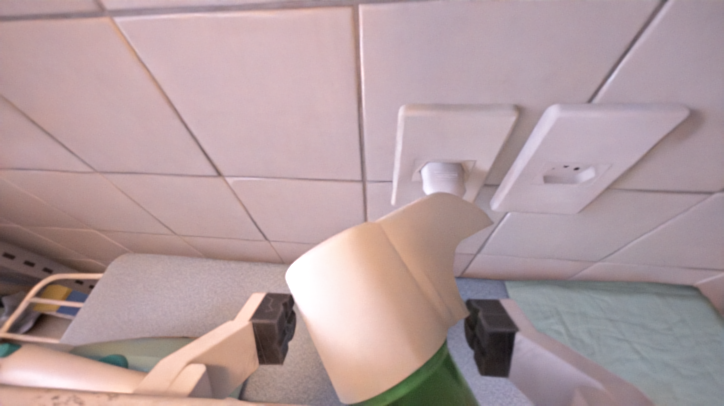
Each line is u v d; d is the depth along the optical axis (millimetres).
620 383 60
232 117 218
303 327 370
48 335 737
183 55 179
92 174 309
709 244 293
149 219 390
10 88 218
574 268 375
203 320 386
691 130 185
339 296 79
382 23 151
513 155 220
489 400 309
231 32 164
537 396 74
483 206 280
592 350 324
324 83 185
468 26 148
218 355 76
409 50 162
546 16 141
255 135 232
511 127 188
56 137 262
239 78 189
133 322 392
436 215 107
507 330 77
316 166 257
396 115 200
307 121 214
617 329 334
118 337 381
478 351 84
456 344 345
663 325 333
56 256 594
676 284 366
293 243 407
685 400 292
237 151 251
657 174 220
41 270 564
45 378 230
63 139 263
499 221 300
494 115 181
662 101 171
